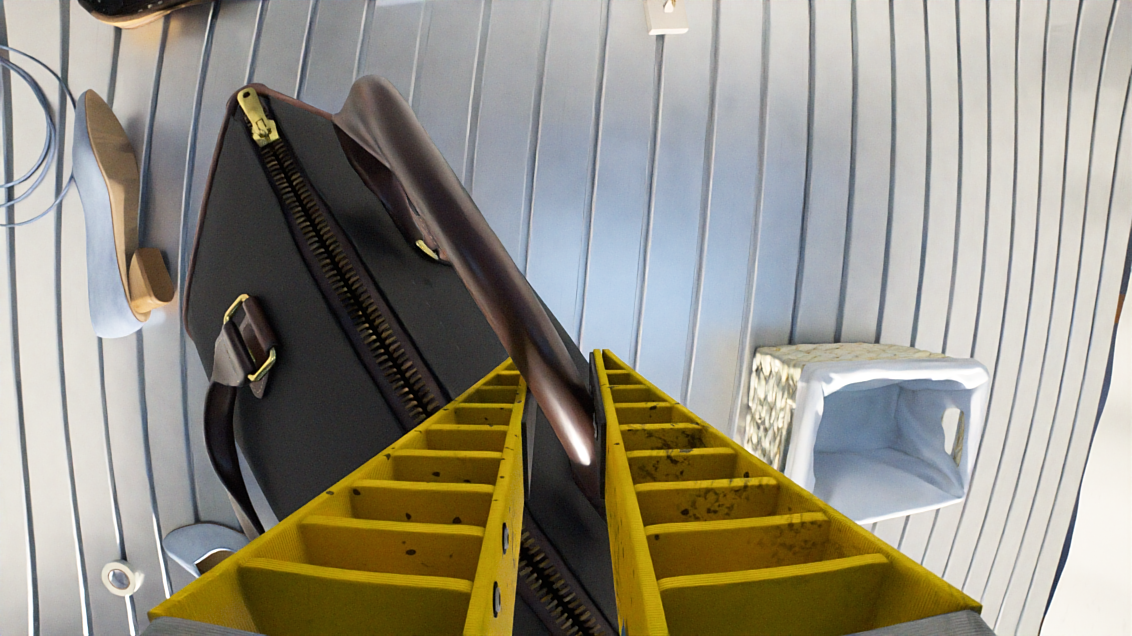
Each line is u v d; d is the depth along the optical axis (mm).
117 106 488
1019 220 657
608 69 561
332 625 57
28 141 477
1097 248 689
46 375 508
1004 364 680
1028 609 761
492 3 537
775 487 78
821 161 603
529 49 548
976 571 725
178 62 494
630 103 568
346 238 194
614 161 573
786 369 536
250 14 500
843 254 633
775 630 58
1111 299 705
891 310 638
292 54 514
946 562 718
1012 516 723
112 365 520
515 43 545
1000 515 717
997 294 663
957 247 646
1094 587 717
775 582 56
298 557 66
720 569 68
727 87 579
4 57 468
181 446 542
